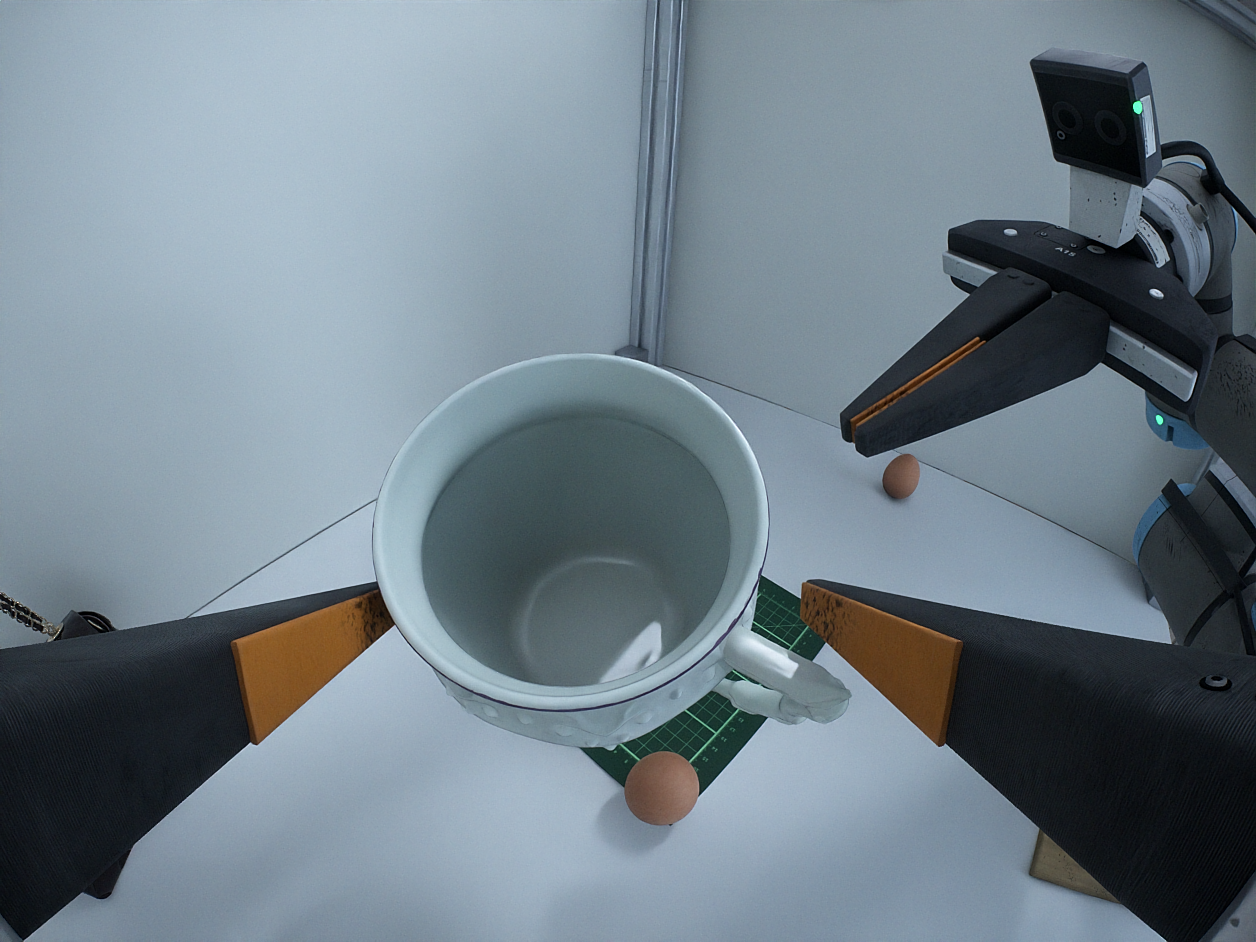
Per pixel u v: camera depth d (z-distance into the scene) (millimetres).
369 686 327
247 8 184
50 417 199
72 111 122
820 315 612
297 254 332
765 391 716
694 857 246
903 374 129
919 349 133
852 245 541
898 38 369
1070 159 108
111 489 259
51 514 214
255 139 255
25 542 194
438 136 382
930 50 356
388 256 404
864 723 318
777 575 441
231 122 232
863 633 74
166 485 303
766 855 245
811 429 660
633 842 254
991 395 117
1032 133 337
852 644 78
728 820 266
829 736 312
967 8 297
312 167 306
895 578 438
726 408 694
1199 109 167
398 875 220
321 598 77
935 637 55
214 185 248
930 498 545
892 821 254
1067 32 237
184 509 323
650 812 238
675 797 235
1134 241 107
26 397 176
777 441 629
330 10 236
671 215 659
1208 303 125
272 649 55
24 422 179
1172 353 89
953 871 216
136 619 298
